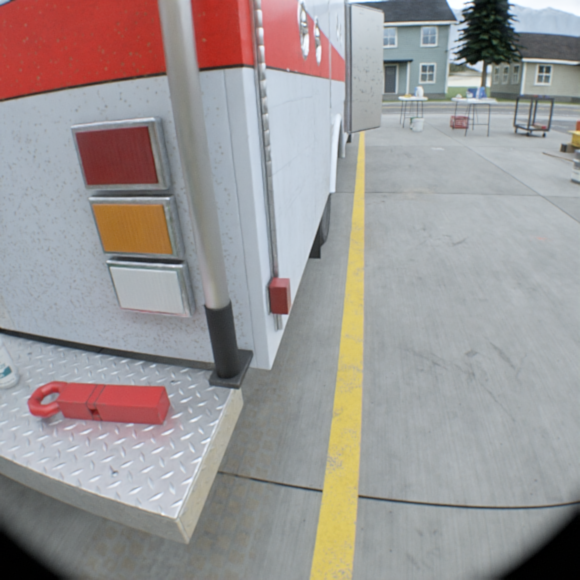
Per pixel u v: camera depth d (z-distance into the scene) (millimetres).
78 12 487
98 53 508
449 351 1455
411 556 771
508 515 823
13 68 549
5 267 762
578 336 1445
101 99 540
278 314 707
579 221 2660
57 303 766
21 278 763
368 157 5468
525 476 919
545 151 5469
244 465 1050
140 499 484
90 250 676
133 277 639
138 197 572
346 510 902
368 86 3562
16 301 803
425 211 3060
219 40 466
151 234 589
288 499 943
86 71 525
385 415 1190
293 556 800
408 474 983
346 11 3106
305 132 929
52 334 820
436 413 1176
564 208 2954
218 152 535
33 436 583
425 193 3552
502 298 1776
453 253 2288
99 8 479
